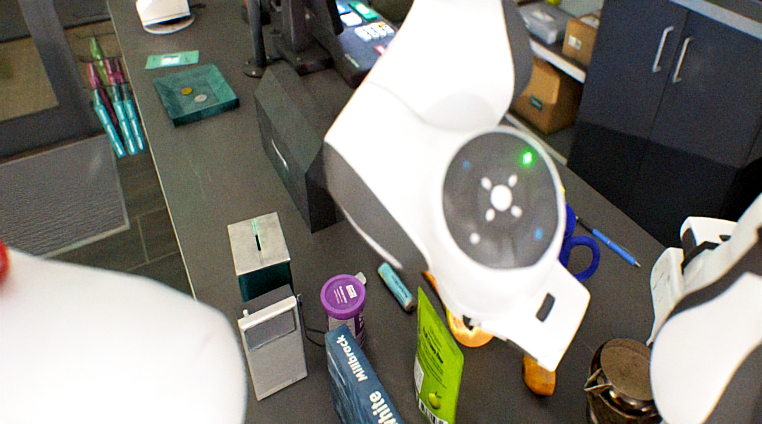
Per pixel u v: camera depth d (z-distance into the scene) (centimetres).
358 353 55.9
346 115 35.1
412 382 67.6
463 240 27.9
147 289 26.6
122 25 148.1
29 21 245.4
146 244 224.2
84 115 276.7
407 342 72.0
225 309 76.2
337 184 34.5
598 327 73.7
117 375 22.7
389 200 32.6
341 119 35.3
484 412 64.7
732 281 30.7
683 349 33.2
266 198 94.0
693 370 32.1
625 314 75.3
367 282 79.8
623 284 79.4
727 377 30.2
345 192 34.1
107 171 260.3
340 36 134.1
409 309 75.0
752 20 155.3
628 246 85.1
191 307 26.5
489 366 69.3
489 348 71.3
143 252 220.8
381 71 35.1
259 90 97.3
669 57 182.0
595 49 209.5
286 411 64.8
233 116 113.6
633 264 81.8
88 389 22.4
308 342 72.1
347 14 142.2
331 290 68.1
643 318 74.8
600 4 250.0
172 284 208.1
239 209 91.8
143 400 22.5
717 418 30.8
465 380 67.8
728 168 173.8
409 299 74.5
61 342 23.1
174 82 122.5
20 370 22.7
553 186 28.6
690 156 185.0
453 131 34.0
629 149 207.9
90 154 270.6
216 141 106.8
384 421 50.4
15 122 262.7
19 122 263.6
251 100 118.4
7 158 268.9
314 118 84.8
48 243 224.3
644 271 81.2
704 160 180.7
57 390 22.3
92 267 214.8
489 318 38.7
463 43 33.8
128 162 266.2
